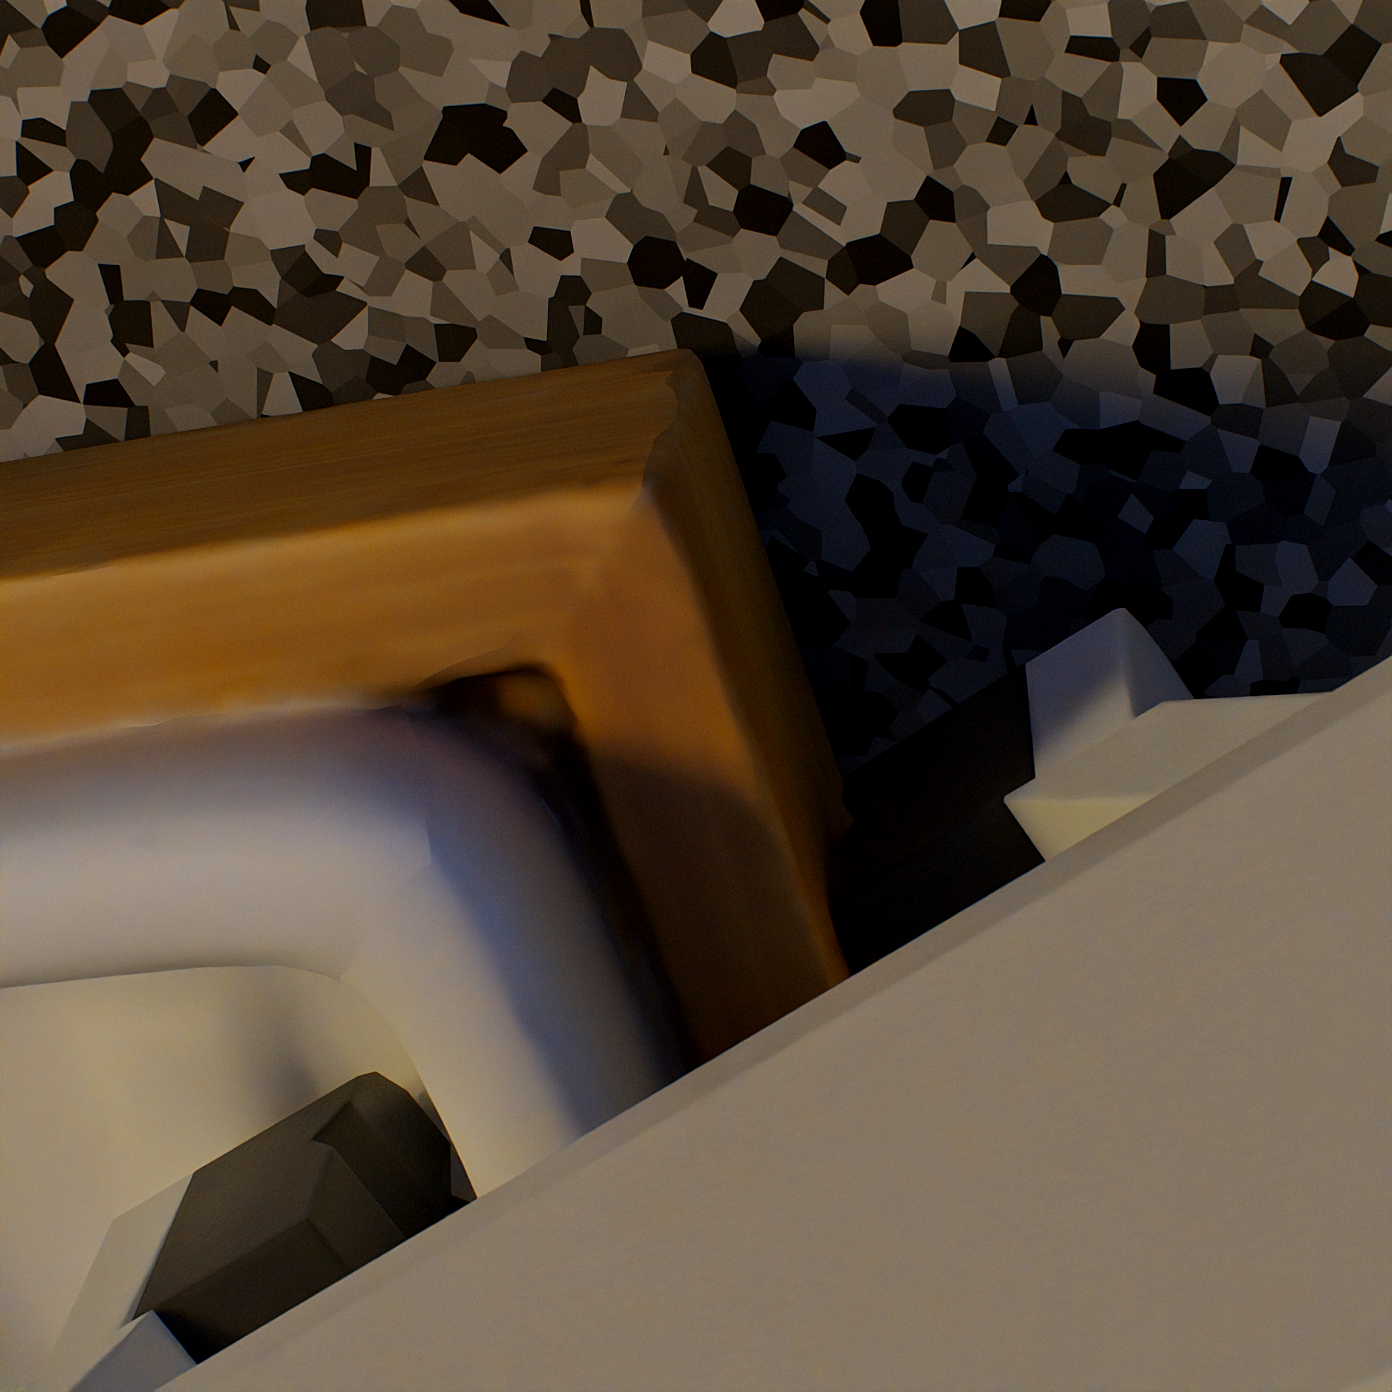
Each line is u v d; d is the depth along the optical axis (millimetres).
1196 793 100
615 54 157
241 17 161
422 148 162
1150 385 159
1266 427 159
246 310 170
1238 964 88
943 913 139
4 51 165
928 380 162
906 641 170
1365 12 147
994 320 159
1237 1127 81
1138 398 160
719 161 159
